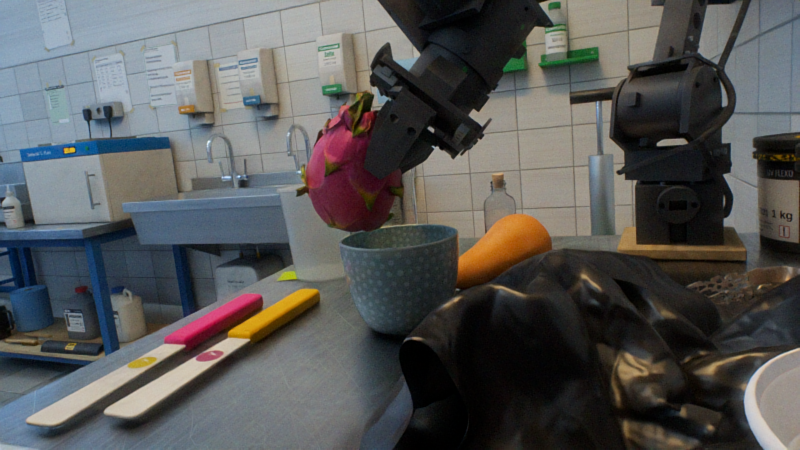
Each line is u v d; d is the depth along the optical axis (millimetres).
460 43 369
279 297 567
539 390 243
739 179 1248
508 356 246
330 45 2139
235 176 2488
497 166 2088
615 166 1929
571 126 1962
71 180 2350
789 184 532
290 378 368
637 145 608
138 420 330
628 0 1821
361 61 2221
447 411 305
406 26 390
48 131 2989
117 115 2717
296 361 396
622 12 1834
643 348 260
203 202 2099
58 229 2231
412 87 359
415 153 362
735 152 1269
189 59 2543
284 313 476
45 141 3012
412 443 277
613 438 226
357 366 377
